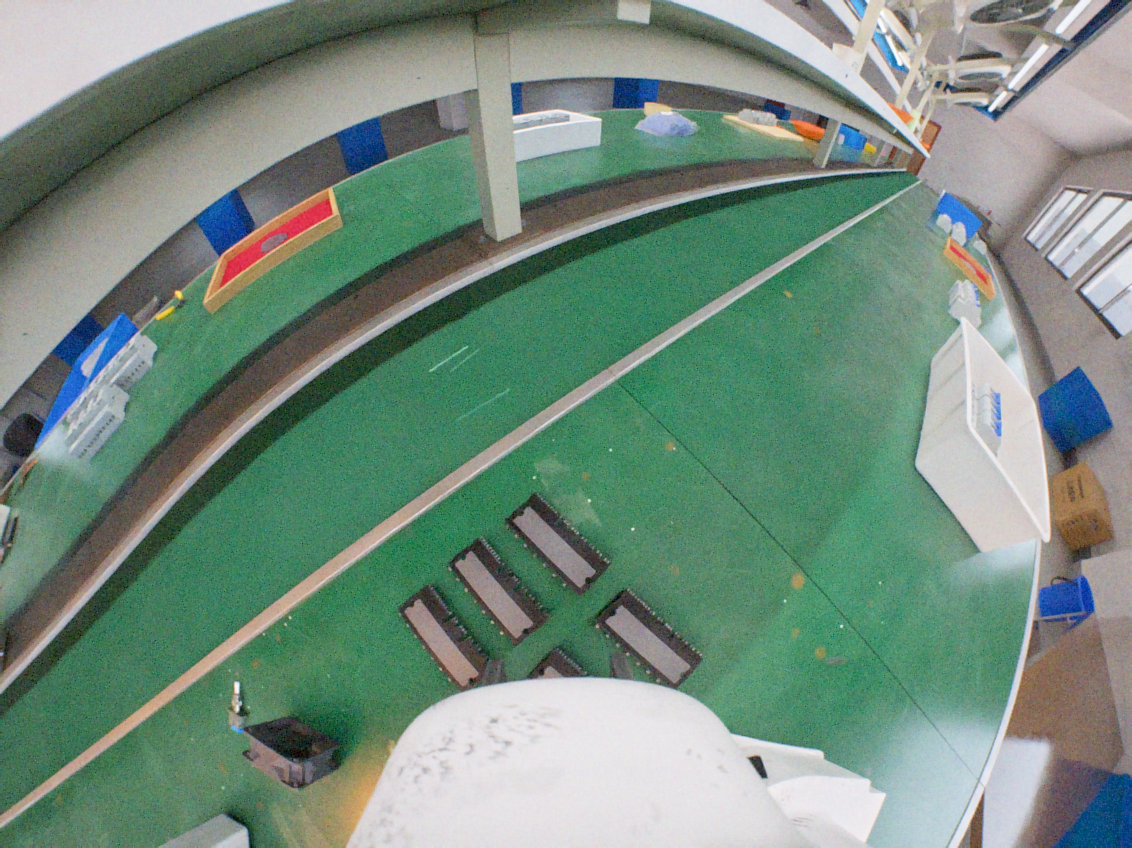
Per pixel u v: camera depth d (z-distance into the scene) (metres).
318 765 0.117
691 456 0.290
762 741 0.166
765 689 0.192
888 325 0.411
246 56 0.064
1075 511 0.721
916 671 0.175
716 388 0.327
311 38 0.089
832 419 0.315
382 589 0.224
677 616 0.225
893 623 0.205
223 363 0.335
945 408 0.270
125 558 0.172
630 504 0.268
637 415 0.308
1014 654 0.148
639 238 0.457
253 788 0.100
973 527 0.229
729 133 0.957
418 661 0.199
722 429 0.304
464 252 0.412
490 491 0.269
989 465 0.191
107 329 0.533
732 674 0.201
